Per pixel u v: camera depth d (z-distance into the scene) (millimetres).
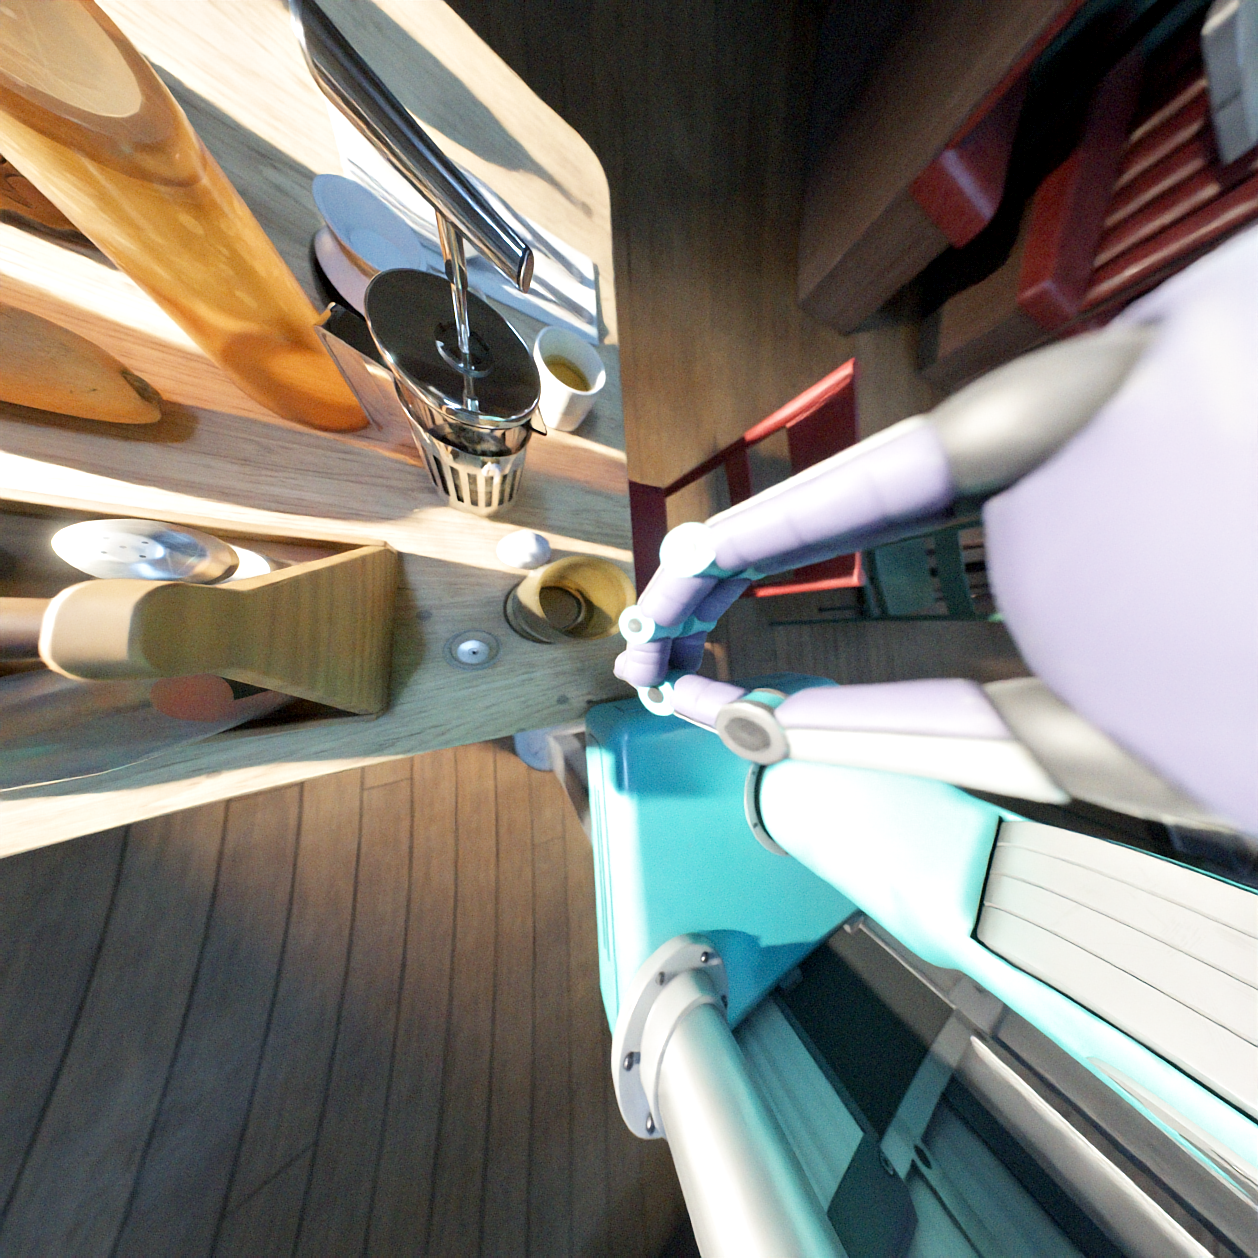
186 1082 738
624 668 88
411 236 233
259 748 223
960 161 1374
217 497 221
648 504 717
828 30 1688
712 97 1457
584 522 335
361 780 828
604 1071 1087
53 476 200
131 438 211
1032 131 1711
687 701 80
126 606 74
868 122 1507
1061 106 1667
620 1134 1100
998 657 2717
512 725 292
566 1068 1035
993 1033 254
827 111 1653
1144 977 140
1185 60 1934
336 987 814
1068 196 1828
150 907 705
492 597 290
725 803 252
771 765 263
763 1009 254
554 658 313
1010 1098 233
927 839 194
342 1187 837
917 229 1513
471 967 928
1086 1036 147
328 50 96
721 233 1481
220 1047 750
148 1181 732
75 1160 701
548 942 1018
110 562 140
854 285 1665
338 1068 823
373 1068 848
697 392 1403
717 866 245
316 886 794
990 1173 212
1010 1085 237
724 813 251
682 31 1393
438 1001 897
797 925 277
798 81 1676
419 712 261
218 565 155
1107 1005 139
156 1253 744
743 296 1540
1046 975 150
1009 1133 221
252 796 751
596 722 247
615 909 226
